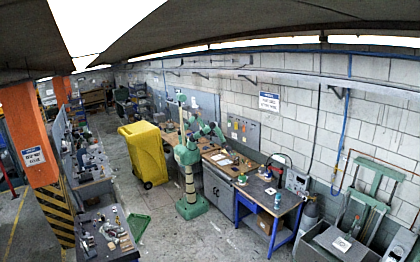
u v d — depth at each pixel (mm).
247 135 3327
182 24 1204
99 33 317
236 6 793
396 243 1035
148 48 3322
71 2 140
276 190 2705
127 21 263
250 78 2939
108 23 253
